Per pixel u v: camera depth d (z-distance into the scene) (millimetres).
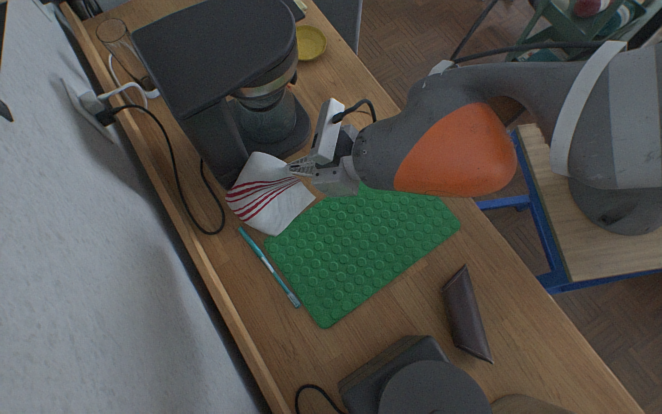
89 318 306
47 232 319
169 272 588
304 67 893
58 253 317
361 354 691
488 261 743
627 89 344
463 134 446
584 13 1525
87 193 453
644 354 1523
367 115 850
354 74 885
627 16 1485
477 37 2031
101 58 907
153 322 422
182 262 702
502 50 456
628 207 844
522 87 435
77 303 302
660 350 1527
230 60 554
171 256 652
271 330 706
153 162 776
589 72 369
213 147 631
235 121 807
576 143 375
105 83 813
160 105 864
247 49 560
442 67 491
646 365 1509
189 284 660
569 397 666
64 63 708
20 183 323
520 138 992
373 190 788
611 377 675
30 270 269
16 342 220
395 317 711
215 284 675
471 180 451
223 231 768
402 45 2019
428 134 465
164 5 957
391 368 513
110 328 328
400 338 699
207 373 493
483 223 768
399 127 500
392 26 2060
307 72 889
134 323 376
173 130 843
